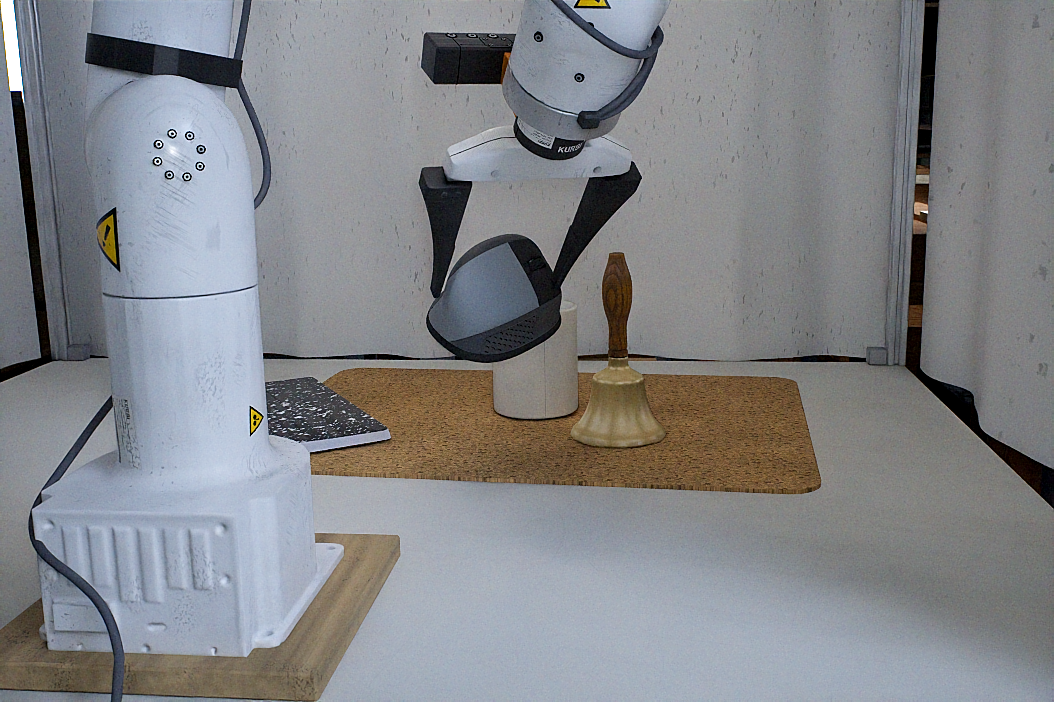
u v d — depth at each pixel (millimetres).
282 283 1318
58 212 1301
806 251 1249
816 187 1237
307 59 1258
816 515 767
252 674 529
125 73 639
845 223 1240
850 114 1212
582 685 542
